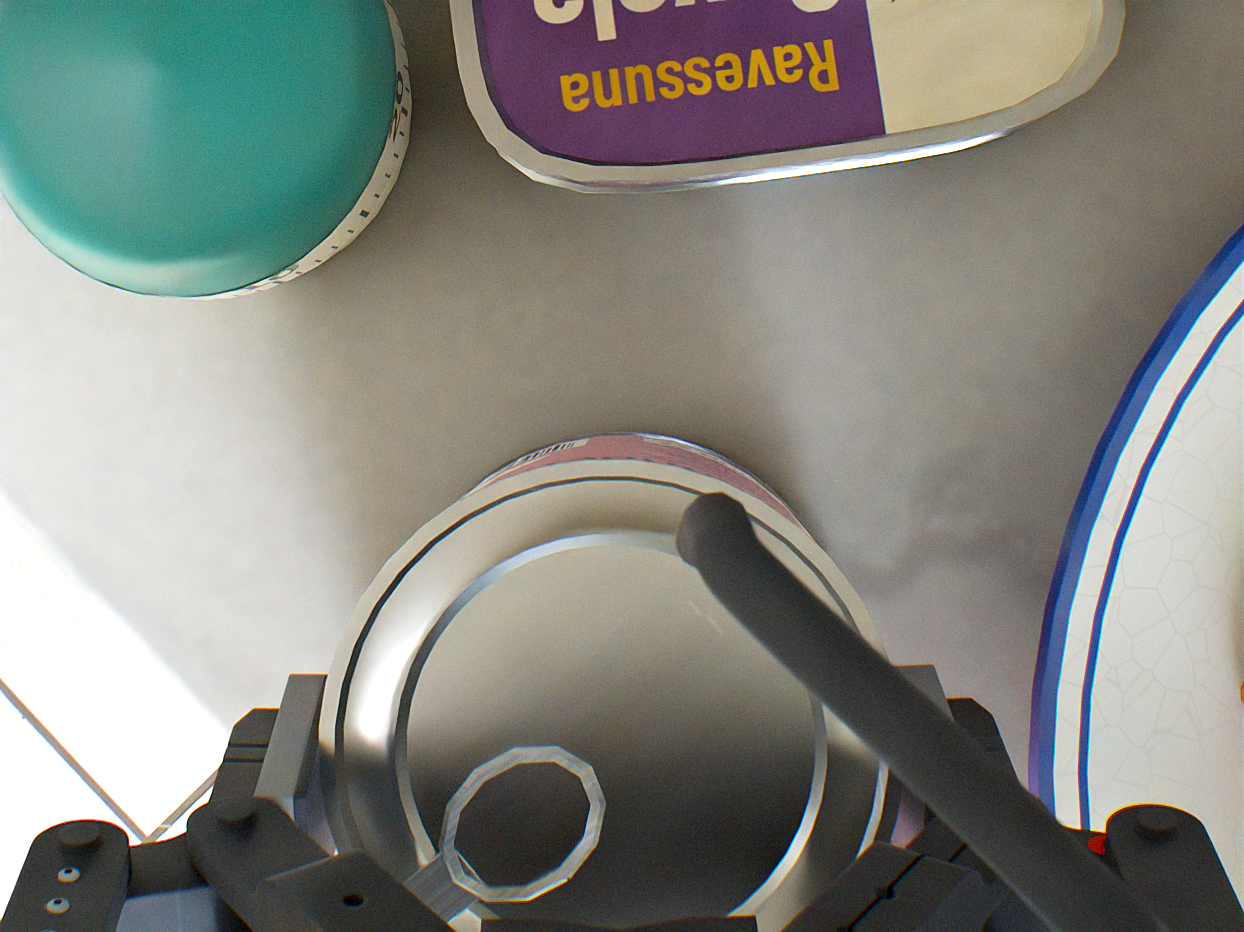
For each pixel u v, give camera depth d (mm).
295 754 254
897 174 340
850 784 253
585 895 254
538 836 256
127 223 291
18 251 351
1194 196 334
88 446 345
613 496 262
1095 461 295
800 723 255
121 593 340
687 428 336
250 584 338
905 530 330
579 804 256
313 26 293
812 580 258
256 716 272
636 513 262
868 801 253
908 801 252
